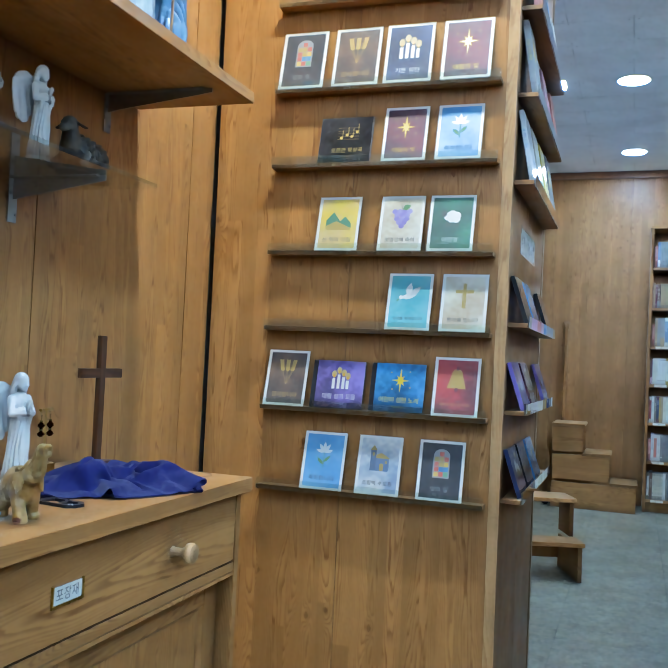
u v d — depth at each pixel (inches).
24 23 60.66
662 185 282.98
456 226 85.55
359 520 88.48
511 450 88.67
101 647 51.90
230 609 65.75
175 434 89.50
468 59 85.68
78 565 47.35
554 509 265.22
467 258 85.98
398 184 88.61
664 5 156.90
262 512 91.98
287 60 92.34
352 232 88.88
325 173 91.26
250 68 94.60
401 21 89.24
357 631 88.07
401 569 86.85
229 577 65.89
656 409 270.17
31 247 67.40
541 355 293.09
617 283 286.17
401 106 88.86
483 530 84.38
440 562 85.61
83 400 74.41
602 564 193.19
